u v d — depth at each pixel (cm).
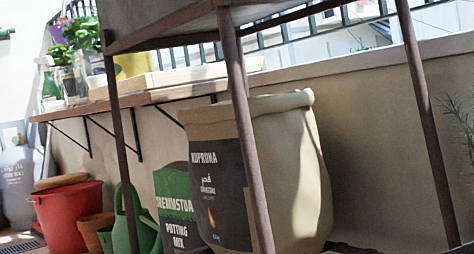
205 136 114.1
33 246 282.4
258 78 140.4
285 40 152.7
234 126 108.3
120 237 196.4
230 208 110.2
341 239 126.1
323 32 137.8
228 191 110.4
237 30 135.3
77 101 219.7
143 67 207.7
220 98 162.0
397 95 104.8
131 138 230.7
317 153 111.1
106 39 123.6
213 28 127.3
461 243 98.1
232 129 108.6
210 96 165.3
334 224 127.3
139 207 197.2
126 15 114.5
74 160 315.3
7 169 324.5
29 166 325.3
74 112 209.1
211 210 115.0
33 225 317.2
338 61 114.5
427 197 102.9
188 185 152.9
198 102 174.2
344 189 122.3
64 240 250.0
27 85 357.2
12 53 354.1
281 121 108.4
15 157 325.8
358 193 118.7
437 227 102.1
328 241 121.5
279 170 106.7
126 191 127.5
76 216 249.2
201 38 132.2
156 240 184.5
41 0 361.4
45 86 259.7
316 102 125.4
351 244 123.4
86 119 281.3
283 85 134.8
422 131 101.3
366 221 118.0
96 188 255.3
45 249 272.7
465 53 91.2
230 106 107.4
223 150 110.5
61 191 272.4
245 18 118.7
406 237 109.1
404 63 102.3
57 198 246.7
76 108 205.8
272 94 139.4
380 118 109.5
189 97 160.3
